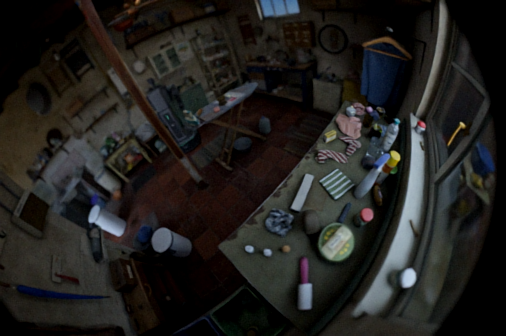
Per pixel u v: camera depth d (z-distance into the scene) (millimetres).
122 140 2381
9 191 294
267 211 711
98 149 2411
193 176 1909
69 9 318
